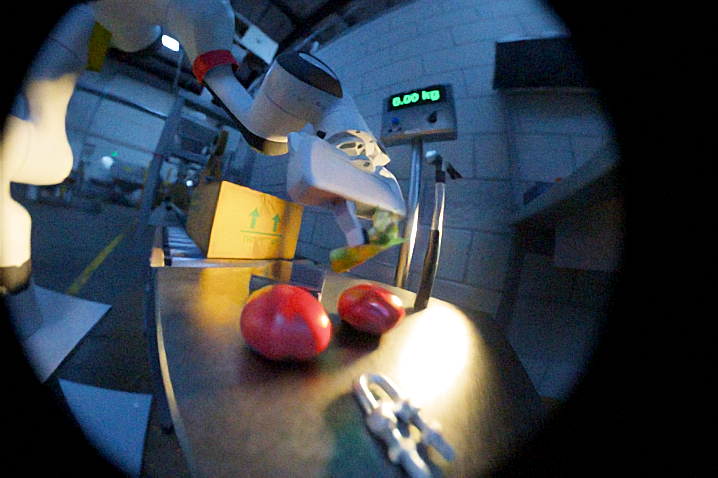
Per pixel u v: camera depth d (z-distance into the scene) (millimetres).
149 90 6617
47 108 101
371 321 172
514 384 75
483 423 52
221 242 387
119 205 4884
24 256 99
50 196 1751
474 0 466
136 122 6544
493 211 479
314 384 104
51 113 111
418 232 665
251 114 246
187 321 140
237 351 123
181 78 7271
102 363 336
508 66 339
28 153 92
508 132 420
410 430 63
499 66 361
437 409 76
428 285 286
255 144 271
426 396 90
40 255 582
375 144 237
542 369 226
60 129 141
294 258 622
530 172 390
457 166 590
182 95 973
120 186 4917
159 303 149
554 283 286
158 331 113
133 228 2509
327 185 151
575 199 128
